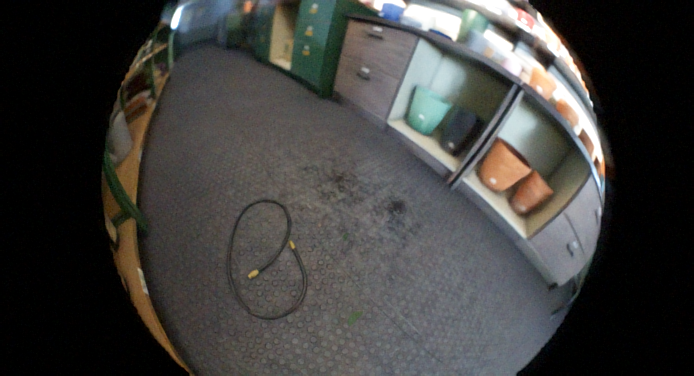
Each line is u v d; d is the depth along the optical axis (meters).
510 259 0.728
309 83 1.508
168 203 0.485
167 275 0.327
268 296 0.426
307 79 1.394
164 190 0.509
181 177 0.582
